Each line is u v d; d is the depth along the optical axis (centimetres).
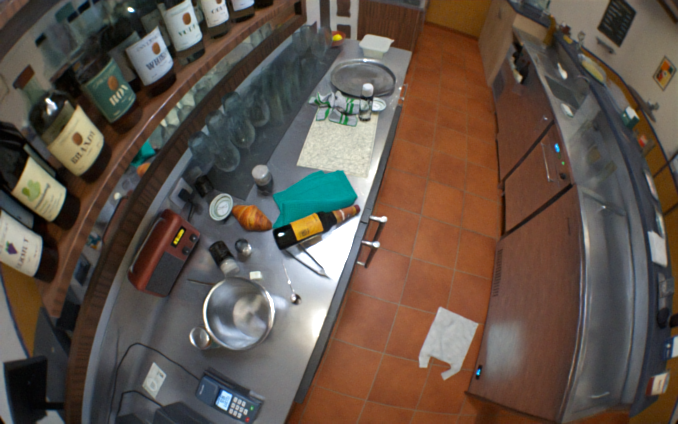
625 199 78.6
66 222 23.8
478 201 181.4
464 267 156.1
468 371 120.3
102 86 25.0
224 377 51.9
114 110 29.4
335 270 69.4
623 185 81.7
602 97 97.5
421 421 105.5
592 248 70.0
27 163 14.7
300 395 54.4
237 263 69.7
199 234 71.5
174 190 70.9
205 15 42.6
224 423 44.9
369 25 207.2
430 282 152.0
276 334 60.0
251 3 51.5
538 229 111.0
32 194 16.1
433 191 185.7
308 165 86.5
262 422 46.5
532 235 115.6
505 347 99.4
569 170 91.1
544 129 122.9
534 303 92.5
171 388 48.1
